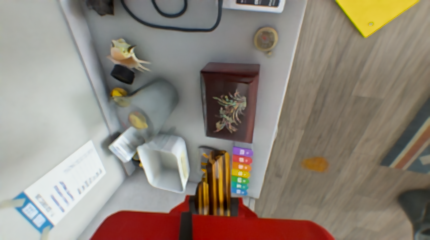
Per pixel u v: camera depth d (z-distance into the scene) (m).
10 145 0.372
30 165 0.412
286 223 0.162
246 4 0.312
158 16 0.417
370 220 1.764
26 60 0.377
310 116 1.375
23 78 0.376
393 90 1.129
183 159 0.599
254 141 0.529
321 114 1.342
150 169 0.645
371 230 1.832
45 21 0.398
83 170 0.546
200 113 0.531
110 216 0.166
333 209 1.829
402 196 1.486
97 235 0.145
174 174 0.695
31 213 0.428
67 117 0.477
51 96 0.432
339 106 1.274
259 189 0.636
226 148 0.576
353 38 1.048
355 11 0.974
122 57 0.463
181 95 0.517
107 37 0.485
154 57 0.477
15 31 0.354
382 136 1.299
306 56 1.168
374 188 1.554
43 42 0.401
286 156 1.643
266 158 0.550
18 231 0.409
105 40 0.492
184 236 0.135
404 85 1.099
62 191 0.492
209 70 0.389
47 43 0.408
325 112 1.325
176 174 0.694
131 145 0.616
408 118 1.189
